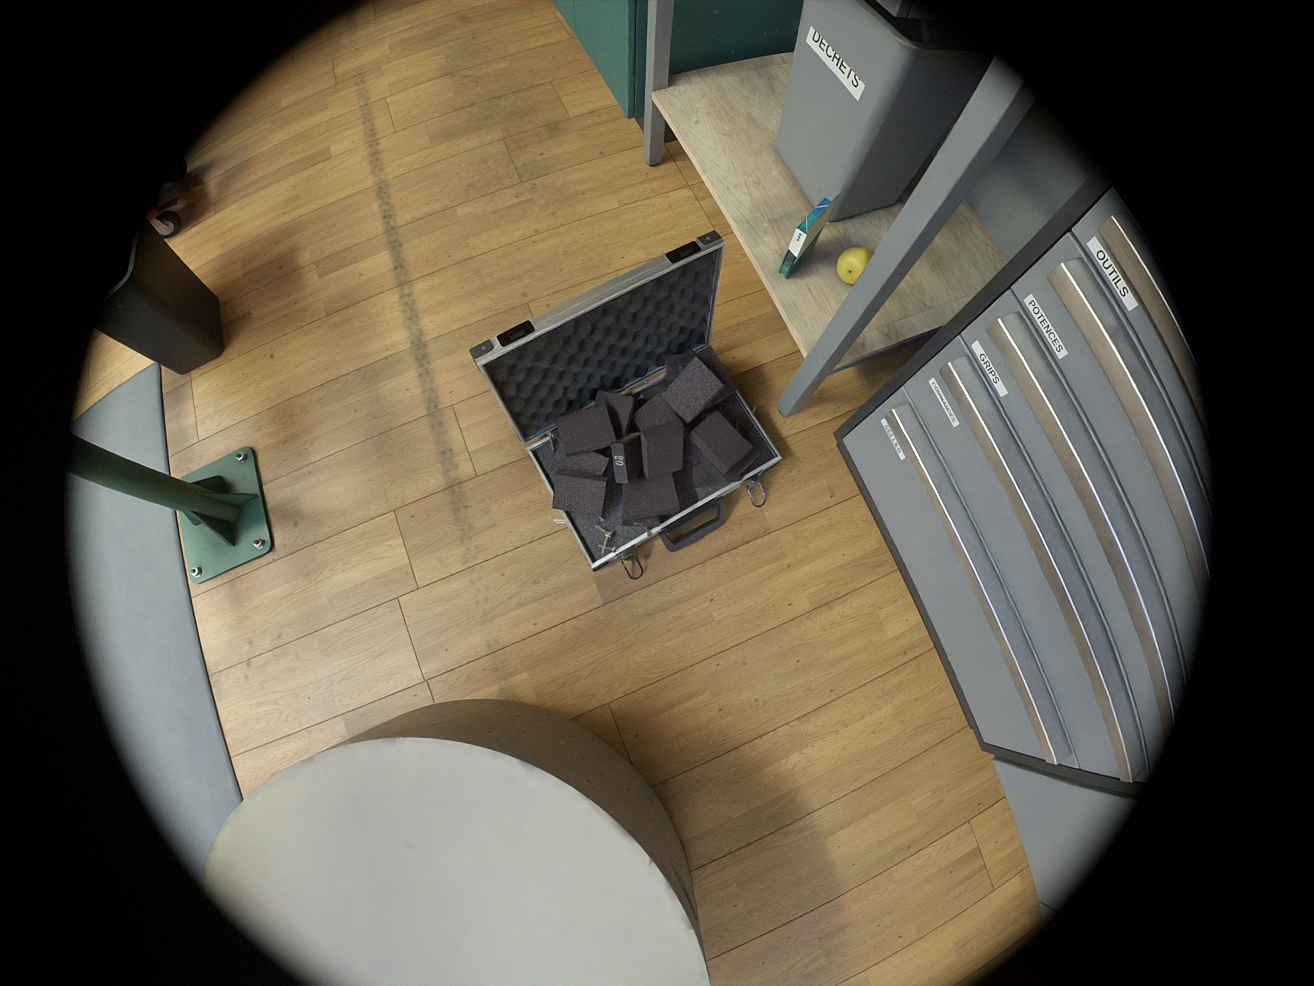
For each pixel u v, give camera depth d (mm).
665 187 1234
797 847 916
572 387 957
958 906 888
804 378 940
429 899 607
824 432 1098
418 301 1150
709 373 914
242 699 949
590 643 993
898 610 1018
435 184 1228
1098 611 539
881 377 1131
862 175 838
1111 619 523
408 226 1198
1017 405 562
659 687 977
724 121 1016
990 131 401
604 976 591
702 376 920
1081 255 412
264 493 1044
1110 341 393
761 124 1017
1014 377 516
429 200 1216
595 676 979
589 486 942
